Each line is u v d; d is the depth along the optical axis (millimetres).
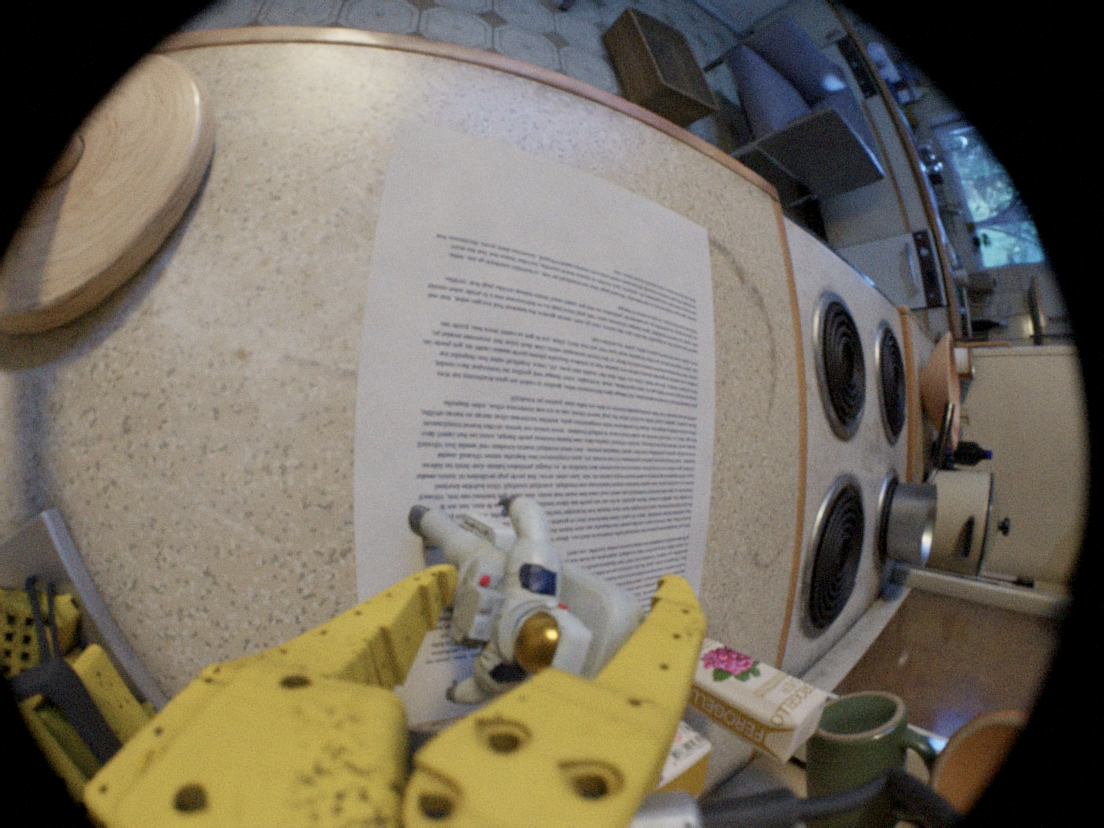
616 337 207
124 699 76
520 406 186
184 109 87
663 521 232
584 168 193
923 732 207
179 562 123
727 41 1708
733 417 257
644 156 212
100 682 69
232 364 130
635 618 91
